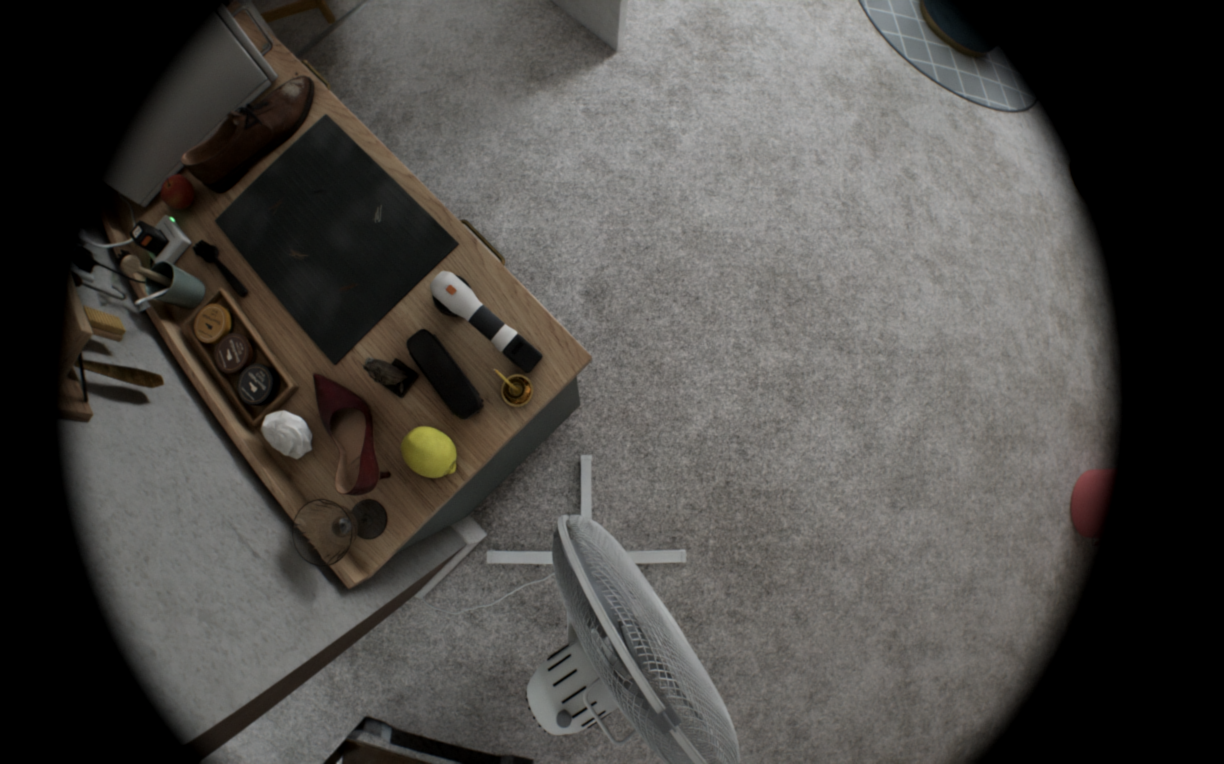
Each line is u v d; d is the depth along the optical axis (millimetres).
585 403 1606
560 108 1748
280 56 895
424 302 823
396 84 1766
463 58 1780
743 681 1490
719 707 549
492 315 759
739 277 1663
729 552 1544
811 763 1450
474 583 1530
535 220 1689
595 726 1472
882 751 1451
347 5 1826
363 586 789
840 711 1473
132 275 781
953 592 1522
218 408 749
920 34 1813
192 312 822
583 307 1648
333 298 821
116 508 457
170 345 763
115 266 796
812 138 1737
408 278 825
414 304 823
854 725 1466
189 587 479
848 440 1591
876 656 1497
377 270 827
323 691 1480
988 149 1744
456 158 1721
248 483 730
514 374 797
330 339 812
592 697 619
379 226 838
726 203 1699
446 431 795
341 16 1817
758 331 1638
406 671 1492
